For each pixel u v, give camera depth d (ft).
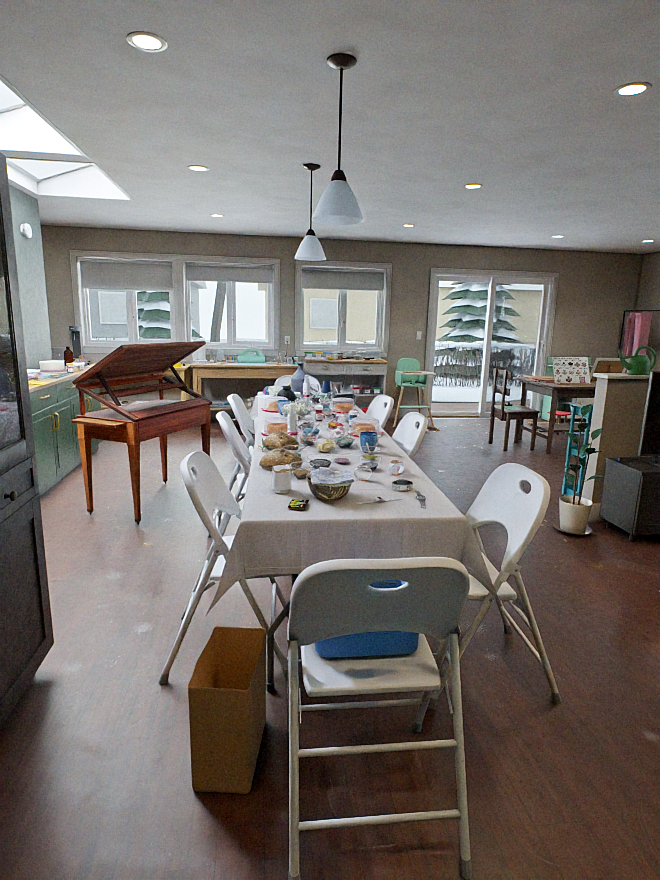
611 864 4.564
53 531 11.182
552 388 18.164
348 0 5.737
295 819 4.340
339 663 4.962
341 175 7.291
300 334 23.937
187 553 10.311
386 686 4.673
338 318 24.126
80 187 15.721
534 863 4.556
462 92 7.961
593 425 12.322
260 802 5.062
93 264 21.943
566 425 20.340
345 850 4.626
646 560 10.522
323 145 10.562
